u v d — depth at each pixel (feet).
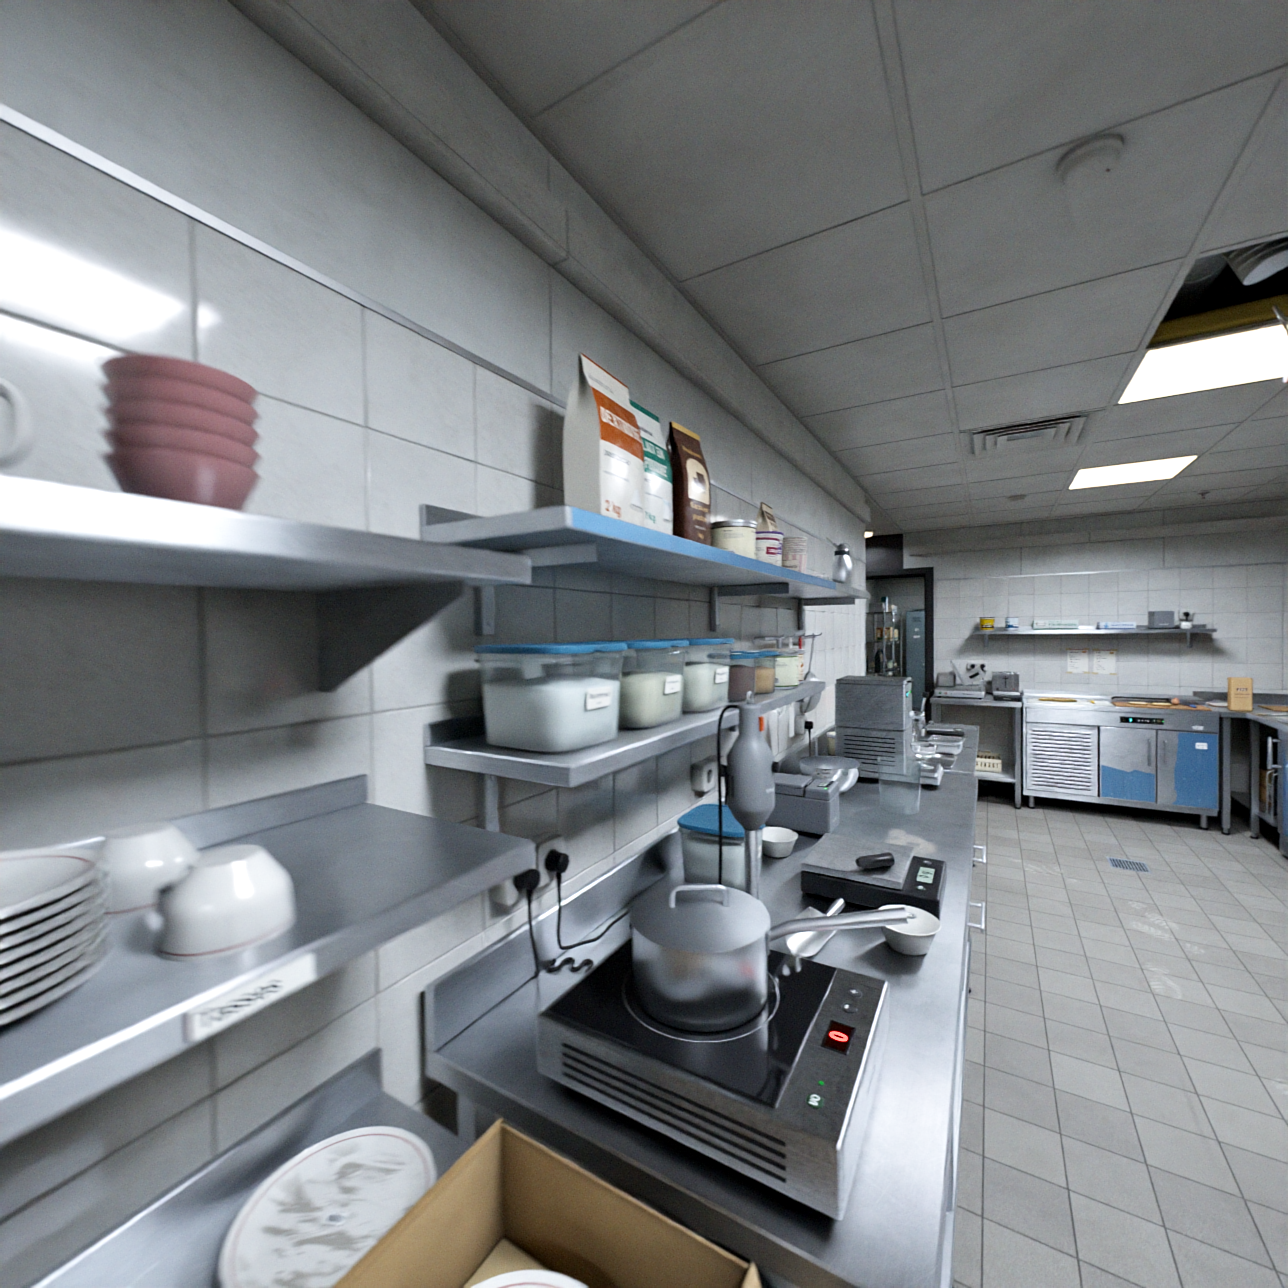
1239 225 4.592
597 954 3.714
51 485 1.036
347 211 2.603
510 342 3.488
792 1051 2.392
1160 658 16.020
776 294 5.461
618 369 4.505
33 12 1.748
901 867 4.415
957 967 3.525
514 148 3.522
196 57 2.108
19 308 1.721
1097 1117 5.895
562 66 3.235
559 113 3.518
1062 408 8.409
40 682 1.757
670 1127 2.299
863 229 4.586
